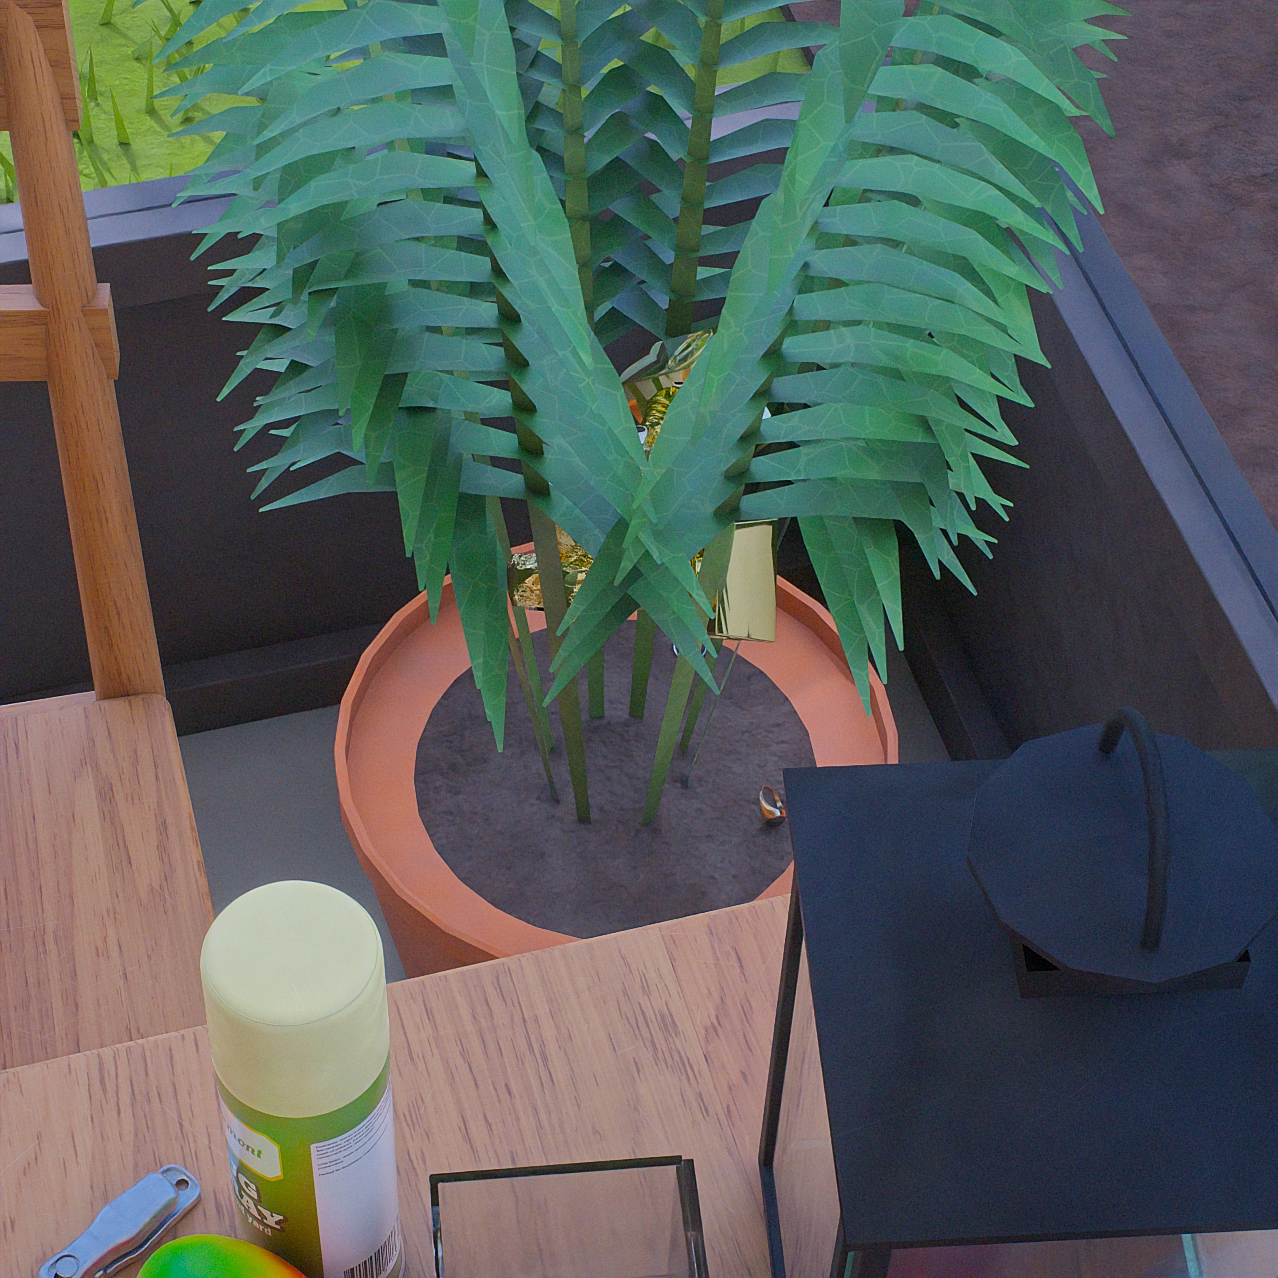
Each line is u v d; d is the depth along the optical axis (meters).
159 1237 0.946
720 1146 0.976
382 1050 0.831
